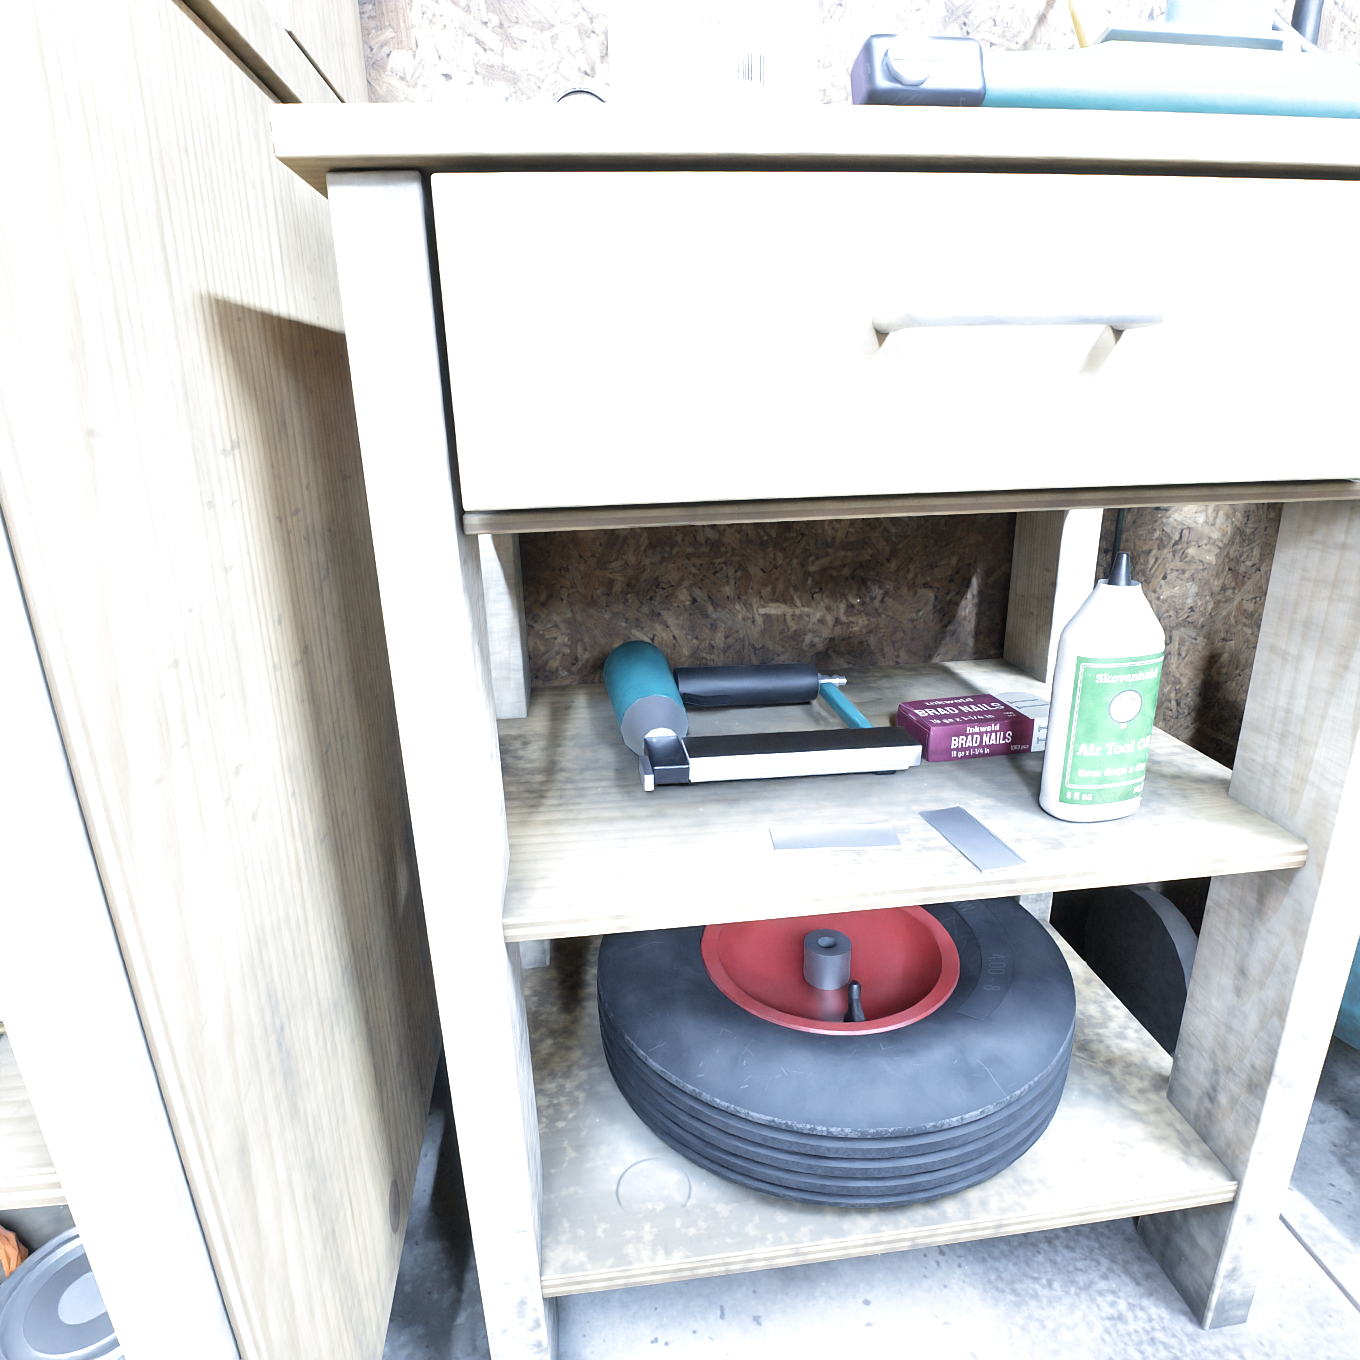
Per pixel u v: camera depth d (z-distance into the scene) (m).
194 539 0.352
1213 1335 0.647
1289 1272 0.691
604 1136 0.665
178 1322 0.339
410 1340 0.663
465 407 0.364
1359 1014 0.705
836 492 0.394
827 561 0.881
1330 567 0.503
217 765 0.361
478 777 0.435
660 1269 0.566
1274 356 0.397
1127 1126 0.658
